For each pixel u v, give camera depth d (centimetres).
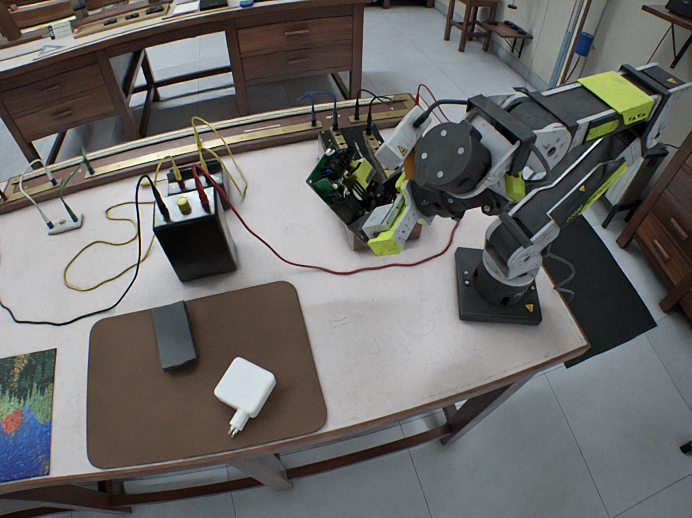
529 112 34.8
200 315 62.9
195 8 157.4
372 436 125.8
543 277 67.7
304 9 164.7
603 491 108.4
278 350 59.3
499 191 37.7
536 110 34.8
